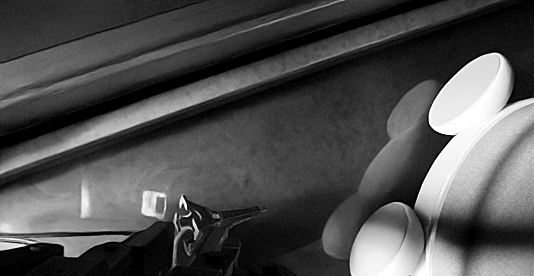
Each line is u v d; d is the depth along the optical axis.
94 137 0.199
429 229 0.184
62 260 0.084
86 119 0.199
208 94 0.212
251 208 0.212
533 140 0.167
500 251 0.164
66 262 0.083
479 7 0.250
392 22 0.235
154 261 0.129
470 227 0.165
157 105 0.206
